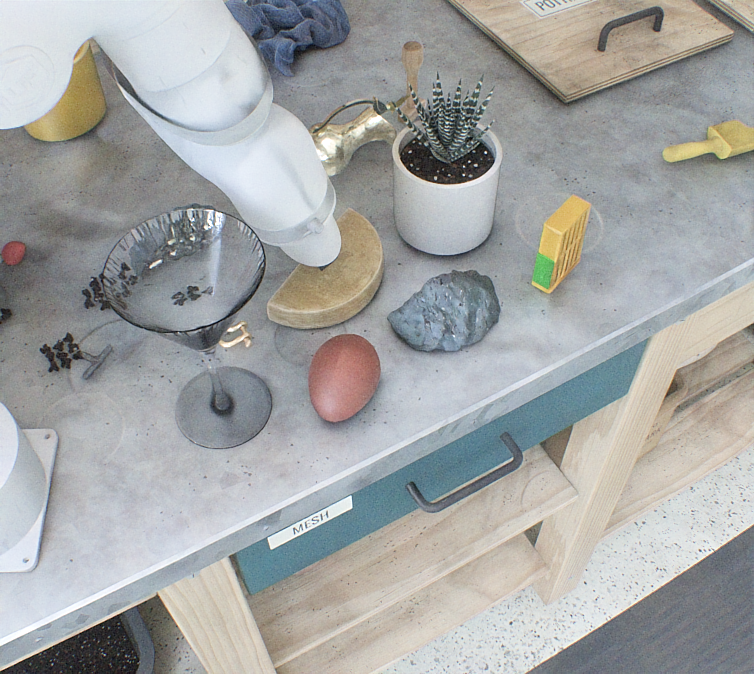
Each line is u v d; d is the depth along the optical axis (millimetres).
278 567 853
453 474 907
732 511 1673
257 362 803
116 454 747
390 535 1213
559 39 1060
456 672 1504
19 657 676
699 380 1690
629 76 1030
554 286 844
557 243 792
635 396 1018
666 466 1580
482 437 878
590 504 1239
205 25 527
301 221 707
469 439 865
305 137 665
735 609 1550
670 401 1431
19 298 852
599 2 1110
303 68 1060
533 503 1238
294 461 742
